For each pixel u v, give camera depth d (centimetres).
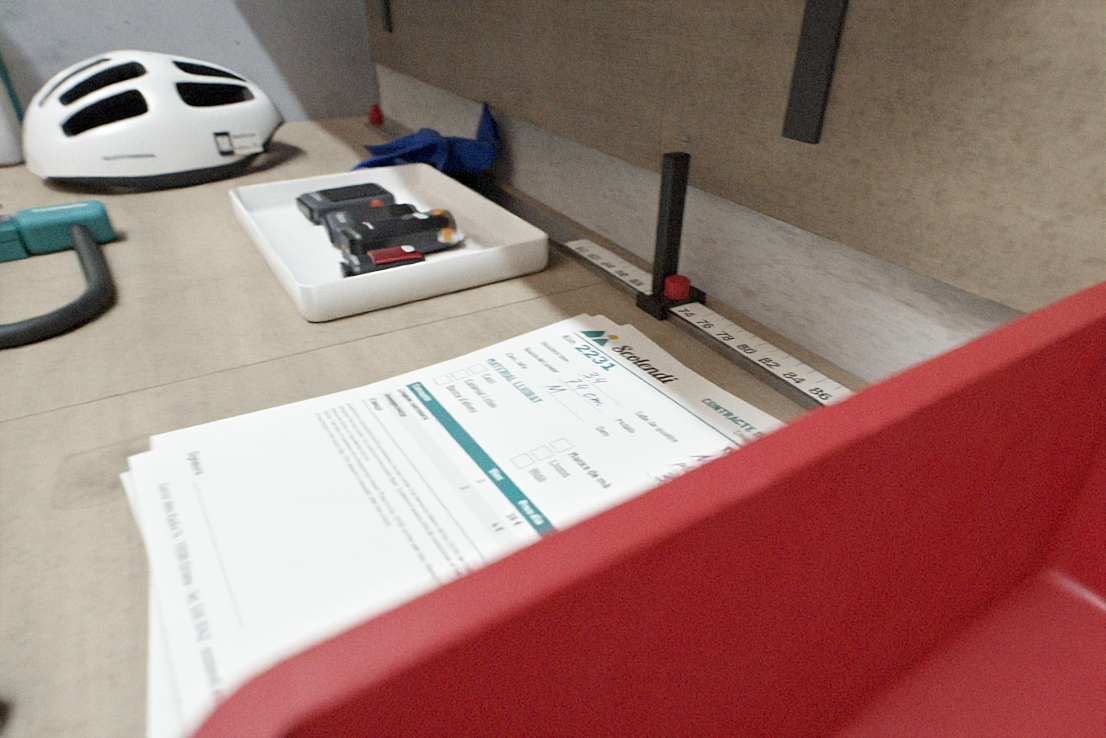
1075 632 25.7
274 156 87.7
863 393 16.4
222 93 80.2
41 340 45.4
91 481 33.3
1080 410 22.6
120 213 67.7
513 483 32.7
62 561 28.9
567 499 31.7
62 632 25.9
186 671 24.1
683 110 47.7
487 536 29.7
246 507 31.2
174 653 24.7
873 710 22.8
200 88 77.0
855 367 42.4
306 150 90.5
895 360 39.8
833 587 17.6
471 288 53.0
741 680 16.8
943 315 36.5
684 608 13.9
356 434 36.0
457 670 10.8
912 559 19.9
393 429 36.4
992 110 30.5
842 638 19.4
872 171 36.2
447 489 32.3
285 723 9.3
